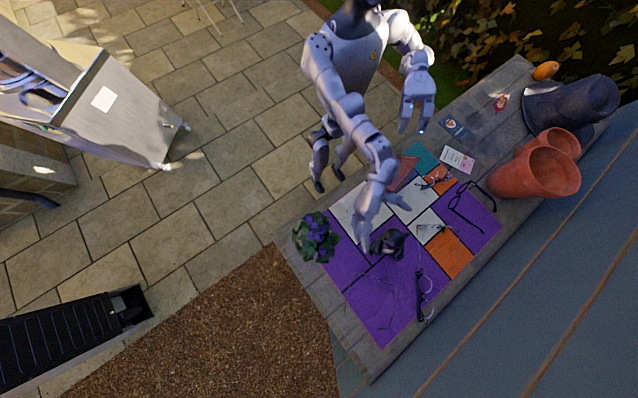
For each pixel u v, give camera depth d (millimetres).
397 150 602
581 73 1172
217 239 1341
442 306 471
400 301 472
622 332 235
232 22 2014
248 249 1327
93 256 1285
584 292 302
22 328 703
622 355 219
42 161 1300
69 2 2056
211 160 1524
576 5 984
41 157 1310
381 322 457
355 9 376
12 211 1262
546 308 322
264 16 2056
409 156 540
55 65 780
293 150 1570
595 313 270
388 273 491
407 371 395
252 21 2027
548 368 255
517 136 632
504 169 515
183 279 1258
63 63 801
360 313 461
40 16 1980
